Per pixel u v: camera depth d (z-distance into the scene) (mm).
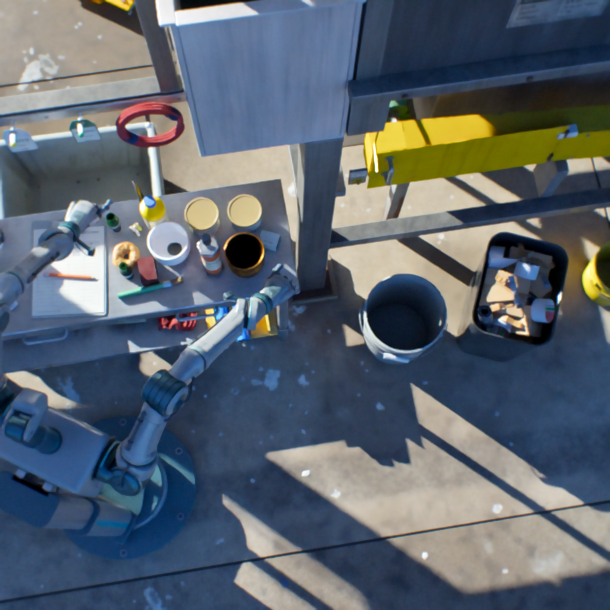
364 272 3820
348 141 3039
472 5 1832
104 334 3506
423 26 1880
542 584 3514
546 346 3748
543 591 3507
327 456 3628
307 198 2727
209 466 3614
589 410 3684
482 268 3307
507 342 3315
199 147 2269
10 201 3608
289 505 3579
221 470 3610
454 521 3569
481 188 3919
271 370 3712
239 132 2222
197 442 3637
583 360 3735
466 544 3548
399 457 3629
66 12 4112
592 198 3315
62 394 3680
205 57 1862
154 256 2838
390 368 3719
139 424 2284
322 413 3670
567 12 1915
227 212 2949
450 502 3588
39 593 3488
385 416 3670
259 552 3533
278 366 3717
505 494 3597
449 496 3593
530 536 3558
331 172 2561
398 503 3585
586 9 1916
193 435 3643
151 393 2230
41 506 2371
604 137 2951
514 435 3656
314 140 2336
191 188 3906
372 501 3586
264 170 3930
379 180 2988
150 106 2397
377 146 2780
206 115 2109
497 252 3340
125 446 2335
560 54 2073
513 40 1997
